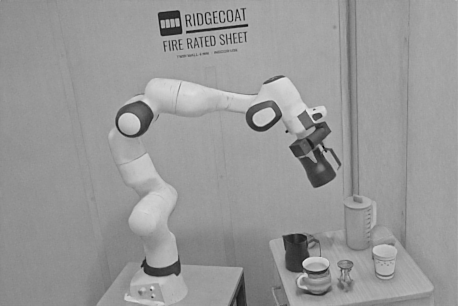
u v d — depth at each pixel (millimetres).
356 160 2533
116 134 1815
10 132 2366
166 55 2337
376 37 2106
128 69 2337
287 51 2395
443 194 1724
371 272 1885
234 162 2535
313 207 2662
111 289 2107
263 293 2789
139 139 1839
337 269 1920
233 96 1839
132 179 1844
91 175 2472
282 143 2534
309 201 2649
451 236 1708
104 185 2496
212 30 2325
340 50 2417
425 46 1711
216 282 2085
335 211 2683
